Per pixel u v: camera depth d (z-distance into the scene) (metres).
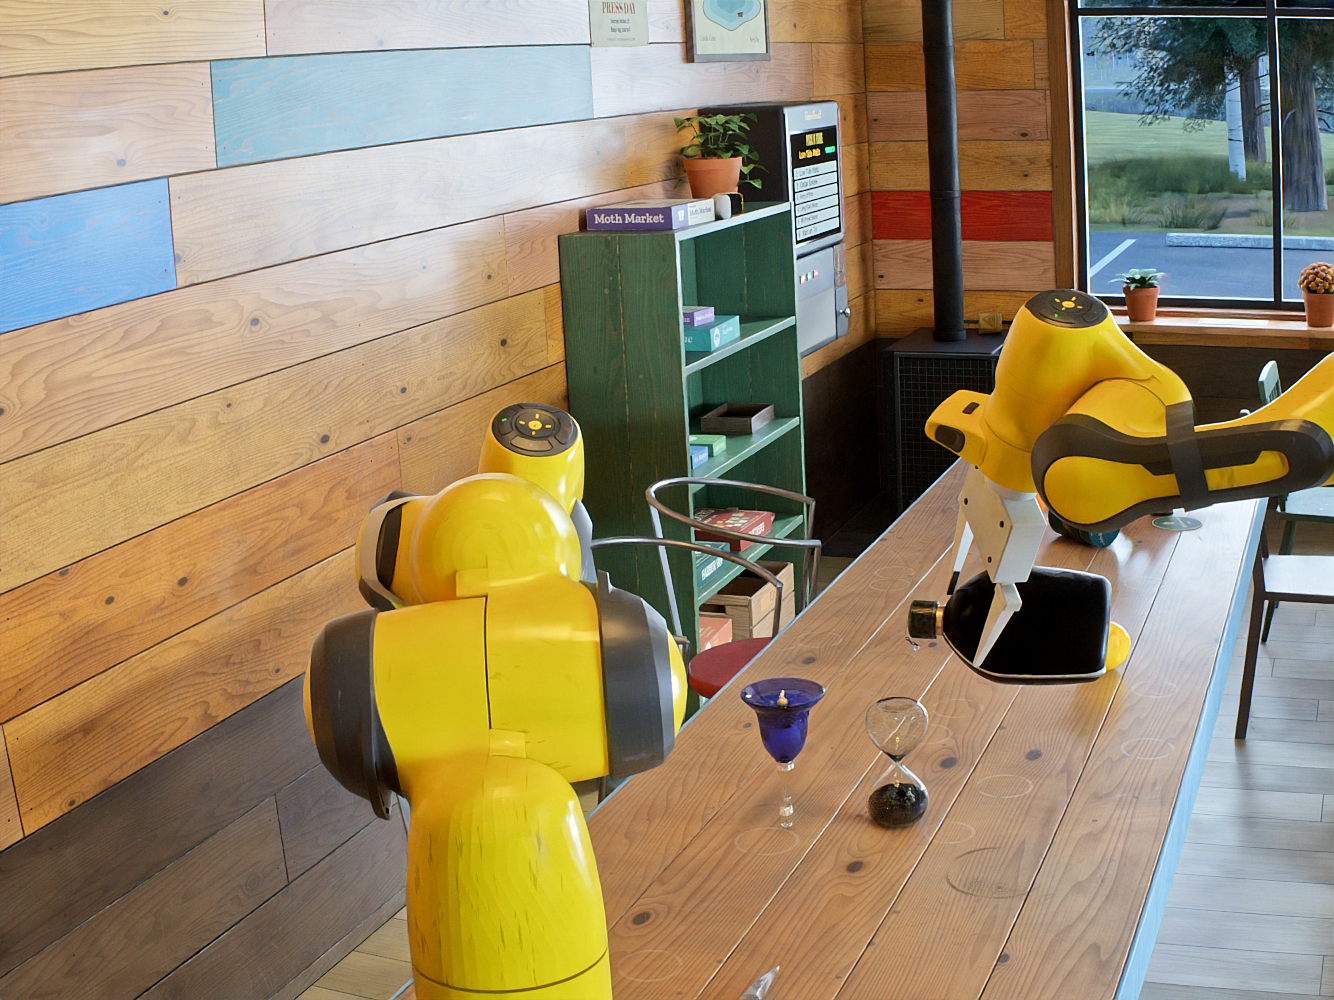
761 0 6.080
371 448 3.893
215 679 3.373
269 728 3.554
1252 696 5.084
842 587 2.942
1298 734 4.761
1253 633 4.685
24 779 2.846
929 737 2.267
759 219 5.500
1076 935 1.709
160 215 3.142
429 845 0.877
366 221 3.818
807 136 5.729
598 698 0.936
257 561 3.499
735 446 5.222
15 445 2.809
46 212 2.843
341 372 3.762
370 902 3.943
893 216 7.497
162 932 3.217
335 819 3.800
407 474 4.045
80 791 2.988
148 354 3.138
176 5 3.128
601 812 2.094
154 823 3.194
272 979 3.569
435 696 0.926
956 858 1.910
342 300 3.750
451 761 0.914
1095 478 1.338
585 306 4.729
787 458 5.667
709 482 3.544
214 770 3.375
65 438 2.931
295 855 3.652
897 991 1.632
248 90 3.370
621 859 1.962
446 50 4.095
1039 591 1.657
